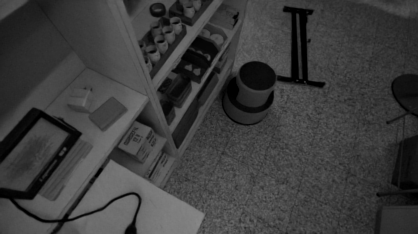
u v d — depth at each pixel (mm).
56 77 565
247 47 2008
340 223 1348
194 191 1418
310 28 2140
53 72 551
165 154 1184
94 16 382
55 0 402
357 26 2167
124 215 496
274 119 1672
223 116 1675
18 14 425
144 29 719
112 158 907
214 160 1515
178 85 997
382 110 1727
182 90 985
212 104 1722
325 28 2144
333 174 1487
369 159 1540
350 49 2022
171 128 974
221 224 1333
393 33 2131
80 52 568
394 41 2081
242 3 1217
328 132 1630
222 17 1218
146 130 807
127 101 592
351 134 1626
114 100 560
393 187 1455
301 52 1949
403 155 1497
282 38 2070
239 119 1577
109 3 335
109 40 431
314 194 1424
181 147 1327
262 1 2316
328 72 1892
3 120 489
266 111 1530
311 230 1328
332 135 1620
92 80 621
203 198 1400
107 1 330
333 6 2301
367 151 1567
